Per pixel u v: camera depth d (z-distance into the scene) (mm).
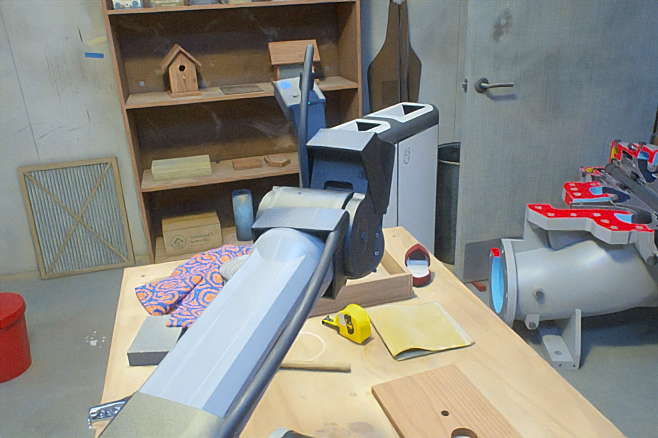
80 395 2050
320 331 864
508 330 841
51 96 2763
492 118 2379
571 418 663
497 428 637
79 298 2746
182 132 2992
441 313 888
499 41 2255
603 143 2556
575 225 1944
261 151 3146
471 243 2597
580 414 668
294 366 773
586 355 2118
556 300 2031
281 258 320
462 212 2522
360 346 821
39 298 2768
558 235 2041
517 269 2083
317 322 889
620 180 2242
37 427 1902
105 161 2907
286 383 751
